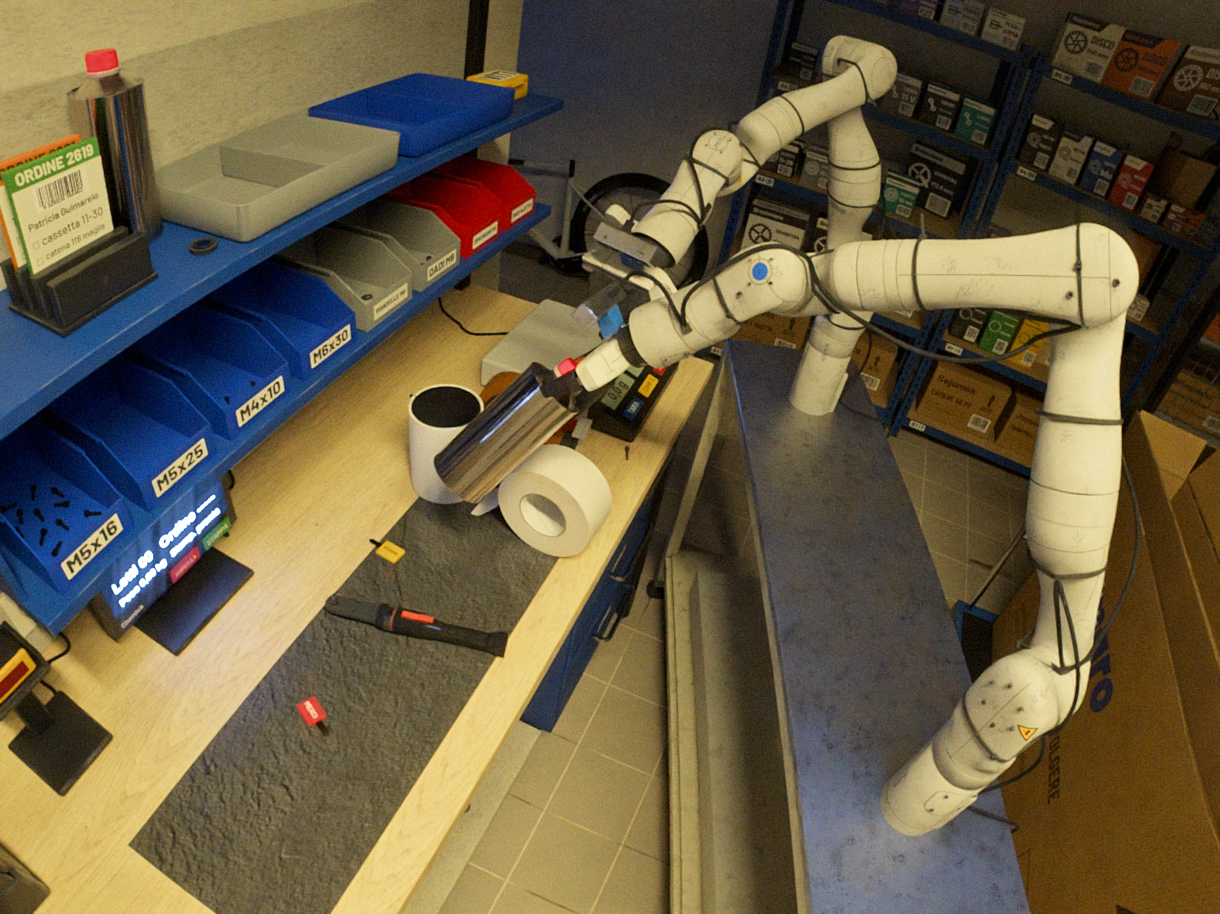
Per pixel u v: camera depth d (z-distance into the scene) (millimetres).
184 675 871
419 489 1164
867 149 1085
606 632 2107
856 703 952
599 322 837
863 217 1172
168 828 711
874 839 798
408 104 1071
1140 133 2192
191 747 798
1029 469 2804
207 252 708
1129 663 1193
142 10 673
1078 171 2098
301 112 981
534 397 897
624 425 1320
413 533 1114
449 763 848
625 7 2797
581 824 1663
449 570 1071
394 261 1083
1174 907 827
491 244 1288
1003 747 636
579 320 811
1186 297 2091
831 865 771
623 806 1711
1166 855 875
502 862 1565
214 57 776
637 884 1559
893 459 1375
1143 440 1410
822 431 1411
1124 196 2058
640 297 934
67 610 622
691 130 3041
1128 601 1288
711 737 1540
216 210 711
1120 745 1109
